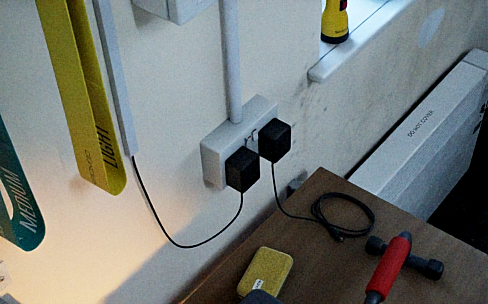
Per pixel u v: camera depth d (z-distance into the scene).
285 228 1.311
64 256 0.961
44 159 0.847
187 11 0.807
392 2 1.426
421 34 1.668
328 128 1.479
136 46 0.889
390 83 1.650
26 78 0.770
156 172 1.047
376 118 1.678
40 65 0.778
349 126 1.566
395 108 1.753
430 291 1.205
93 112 0.802
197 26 0.970
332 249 1.273
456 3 1.769
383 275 1.086
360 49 1.341
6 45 0.729
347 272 1.238
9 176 0.742
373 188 1.612
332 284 1.221
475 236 2.211
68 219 0.933
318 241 1.287
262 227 1.314
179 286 1.263
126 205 1.024
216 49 1.030
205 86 1.050
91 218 0.971
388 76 1.620
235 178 1.113
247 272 1.209
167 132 1.025
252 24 1.077
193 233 1.218
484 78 1.905
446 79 1.873
